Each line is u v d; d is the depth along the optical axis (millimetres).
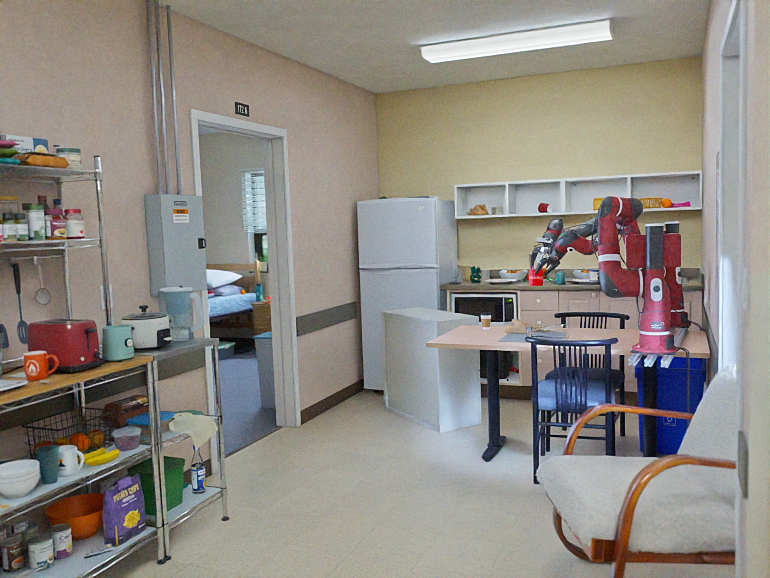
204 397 3971
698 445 2636
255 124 4425
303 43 4457
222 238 8470
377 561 2915
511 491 3618
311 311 5137
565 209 5405
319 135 5249
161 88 3570
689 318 4847
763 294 1778
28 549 2600
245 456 4332
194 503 3200
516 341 3915
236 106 4250
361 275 5733
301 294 4999
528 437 4509
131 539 2846
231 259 8447
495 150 5871
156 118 3531
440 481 3794
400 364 5105
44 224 2678
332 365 5452
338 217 5546
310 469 4056
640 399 4110
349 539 3130
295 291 4920
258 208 8166
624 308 5008
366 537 3144
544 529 3160
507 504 3454
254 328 7950
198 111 3896
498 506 3434
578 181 5574
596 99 5520
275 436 4728
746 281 1869
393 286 5607
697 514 2245
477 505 3455
